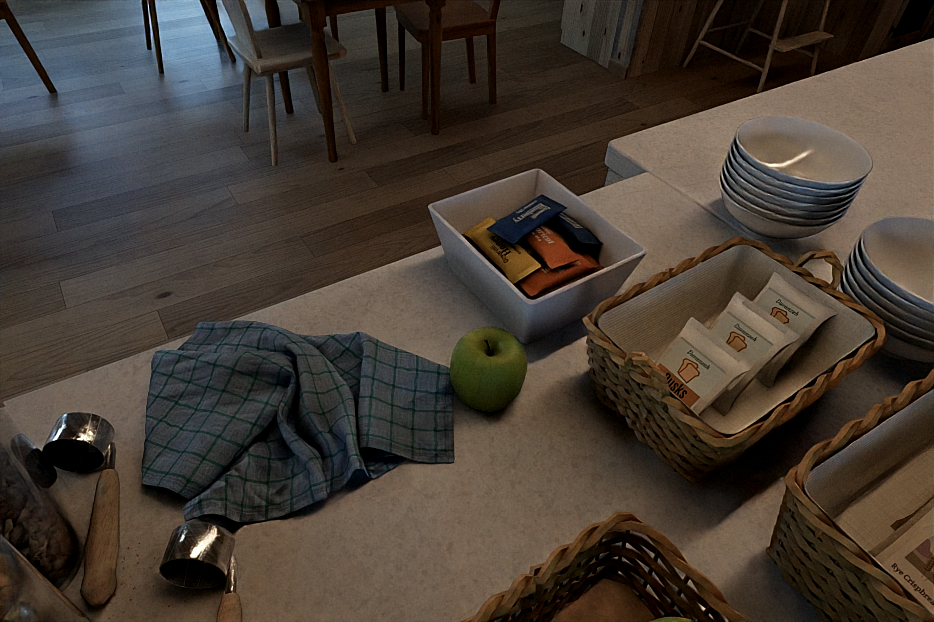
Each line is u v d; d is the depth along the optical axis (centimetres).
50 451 53.7
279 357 59.9
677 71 379.5
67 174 271.7
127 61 356.4
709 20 360.3
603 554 48.4
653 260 79.6
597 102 344.4
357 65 365.9
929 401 53.1
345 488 54.7
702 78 373.6
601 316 58.3
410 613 47.4
